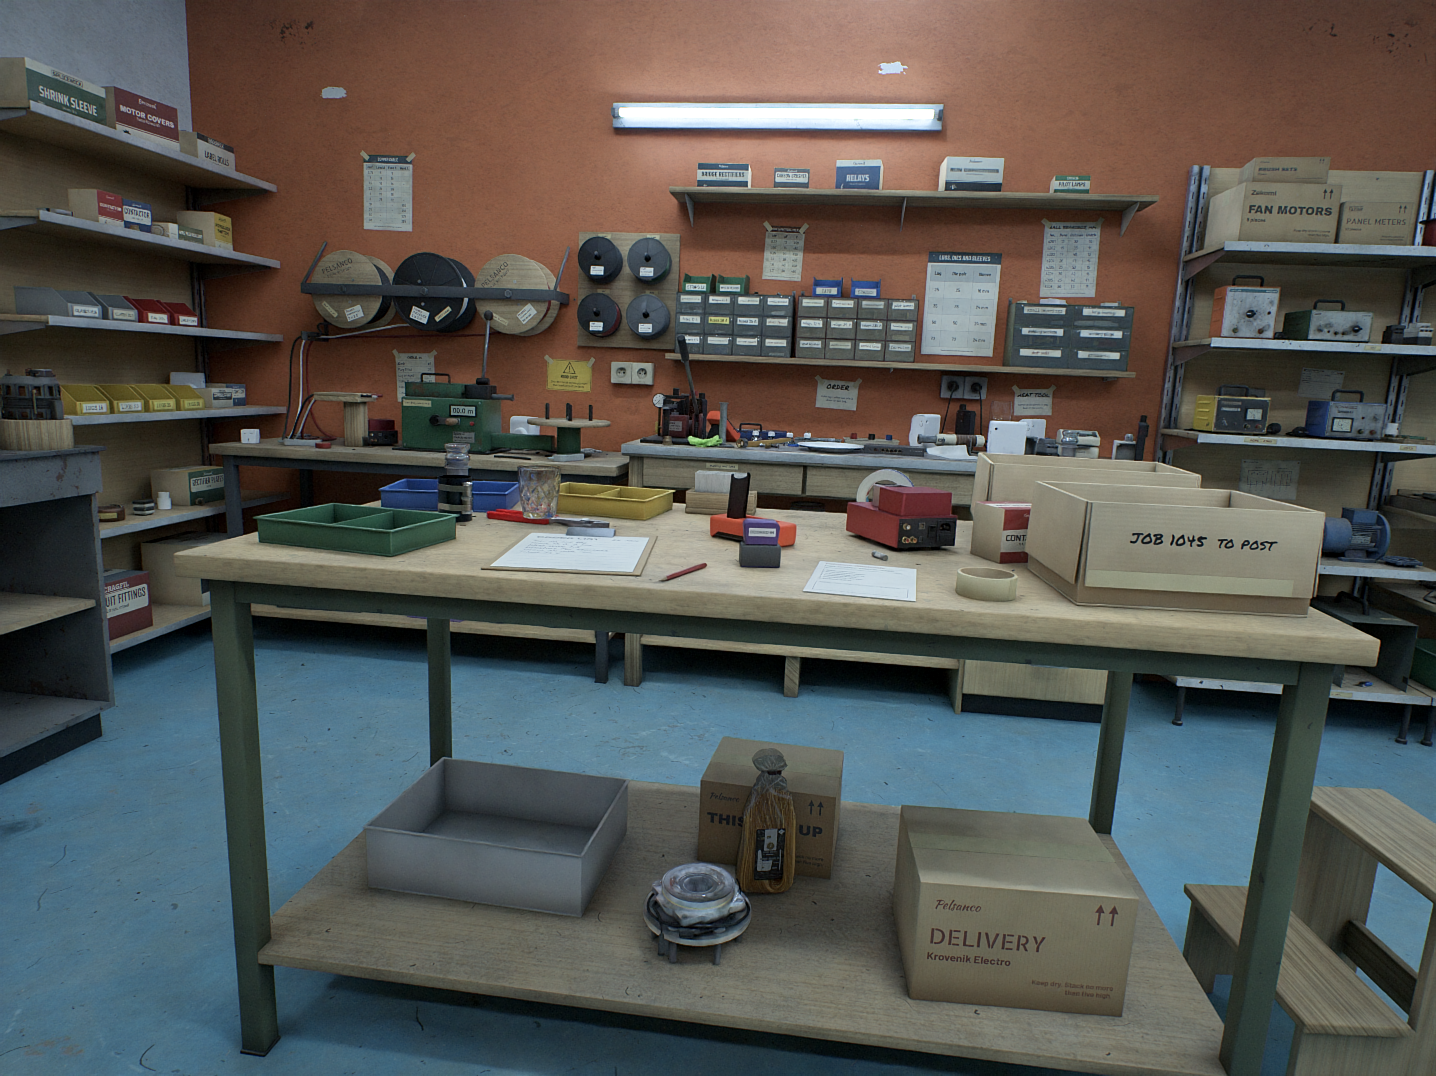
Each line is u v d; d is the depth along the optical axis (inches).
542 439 132.18
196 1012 60.49
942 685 133.87
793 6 129.54
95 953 65.94
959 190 124.52
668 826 73.54
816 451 120.21
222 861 78.90
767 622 47.40
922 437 125.08
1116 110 126.38
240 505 132.66
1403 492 127.54
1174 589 45.73
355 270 137.76
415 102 139.16
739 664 139.76
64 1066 55.27
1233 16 122.33
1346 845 64.33
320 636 144.85
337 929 58.24
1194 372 130.02
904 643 46.62
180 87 141.52
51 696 103.43
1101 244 129.79
